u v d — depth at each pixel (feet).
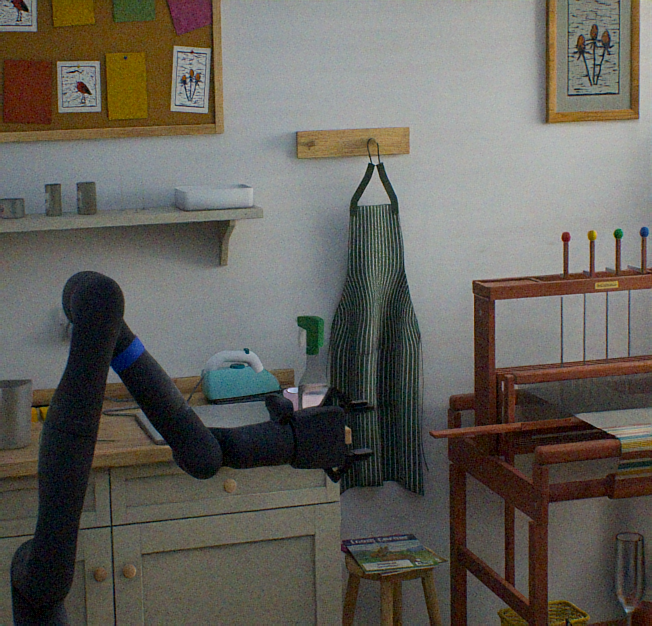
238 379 14.408
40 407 14.034
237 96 14.640
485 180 15.421
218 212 14.119
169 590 13.232
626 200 15.864
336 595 13.624
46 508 8.627
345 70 14.892
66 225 13.762
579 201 15.724
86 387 8.619
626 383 14.885
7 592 12.856
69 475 8.632
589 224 15.786
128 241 14.533
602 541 16.281
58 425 8.617
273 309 14.997
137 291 14.615
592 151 15.694
